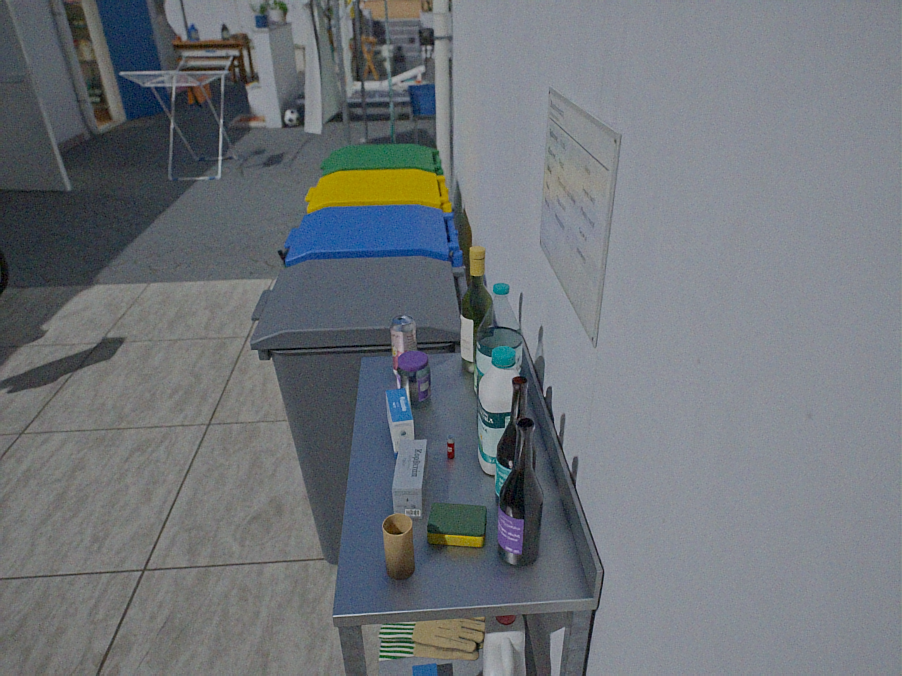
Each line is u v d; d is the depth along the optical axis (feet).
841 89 1.218
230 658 5.930
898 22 1.070
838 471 1.275
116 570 6.843
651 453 2.318
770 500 1.532
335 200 8.345
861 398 1.200
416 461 3.626
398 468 3.574
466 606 3.044
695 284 1.892
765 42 1.468
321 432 5.813
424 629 4.916
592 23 2.818
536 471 3.882
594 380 3.036
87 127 26.541
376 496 3.705
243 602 6.469
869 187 1.155
